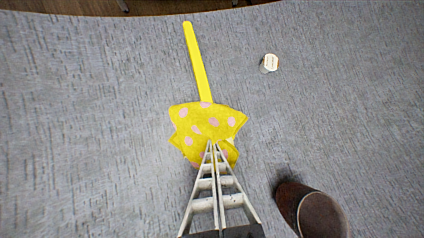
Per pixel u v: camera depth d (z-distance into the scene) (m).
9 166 0.186
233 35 0.279
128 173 0.204
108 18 0.233
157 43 0.243
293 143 0.269
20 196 0.184
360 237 0.265
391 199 0.290
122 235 0.194
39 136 0.194
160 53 0.242
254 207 0.235
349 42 0.338
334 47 0.328
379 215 0.279
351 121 0.305
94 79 0.215
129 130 0.213
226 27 0.278
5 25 0.207
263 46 0.290
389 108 0.328
